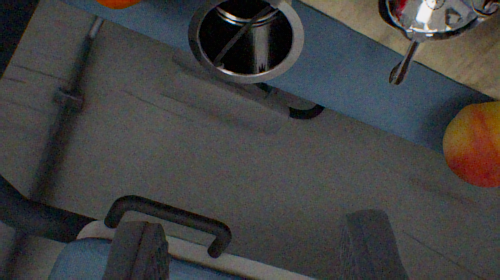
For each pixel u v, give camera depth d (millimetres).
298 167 1011
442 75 552
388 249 139
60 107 834
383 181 1098
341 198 1010
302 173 1006
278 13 503
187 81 770
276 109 845
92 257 453
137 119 909
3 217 496
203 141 945
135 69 983
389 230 146
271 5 422
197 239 811
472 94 568
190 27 434
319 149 1072
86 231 489
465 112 548
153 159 870
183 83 771
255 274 519
